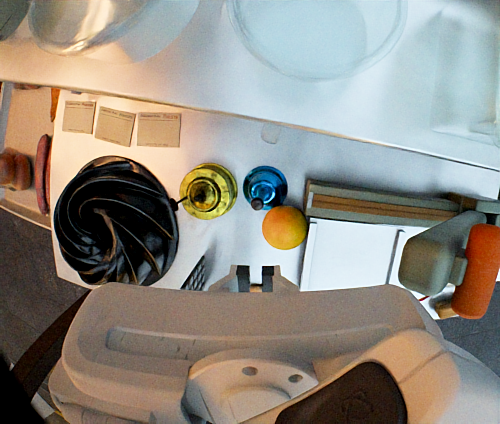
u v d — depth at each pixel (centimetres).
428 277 19.2
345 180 47.7
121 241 27.5
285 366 8.0
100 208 26.3
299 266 46.0
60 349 22.6
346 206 42.0
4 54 6.9
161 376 6.2
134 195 31.3
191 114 37.7
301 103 17.5
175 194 37.7
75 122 29.2
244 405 7.4
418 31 19.9
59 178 28.5
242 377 7.4
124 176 31.2
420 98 20.4
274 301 12.9
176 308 10.1
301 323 11.7
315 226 39.7
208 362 7.1
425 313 13.2
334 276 42.3
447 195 55.3
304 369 8.4
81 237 26.2
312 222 39.9
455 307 20.3
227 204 37.5
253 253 43.0
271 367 7.8
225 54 15.4
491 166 23.5
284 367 8.0
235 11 15.2
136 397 5.0
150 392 5.4
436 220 47.9
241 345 9.5
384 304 14.4
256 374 7.6
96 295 8.3
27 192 35.3
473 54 21.9
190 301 11.0
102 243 29.4
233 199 40.9
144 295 10.0
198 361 7.3
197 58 14.7
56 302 76.8
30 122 34.7
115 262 27.7
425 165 52.9
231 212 41.3
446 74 21.1
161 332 8.3
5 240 58.7
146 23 13.0
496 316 186.1
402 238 44.9
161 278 37.2
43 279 73.5
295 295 13.9
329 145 46.2
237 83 15.9
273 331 10.7
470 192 57.5
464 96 21.8
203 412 7.0
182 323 9.4
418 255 19.8
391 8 19.0
